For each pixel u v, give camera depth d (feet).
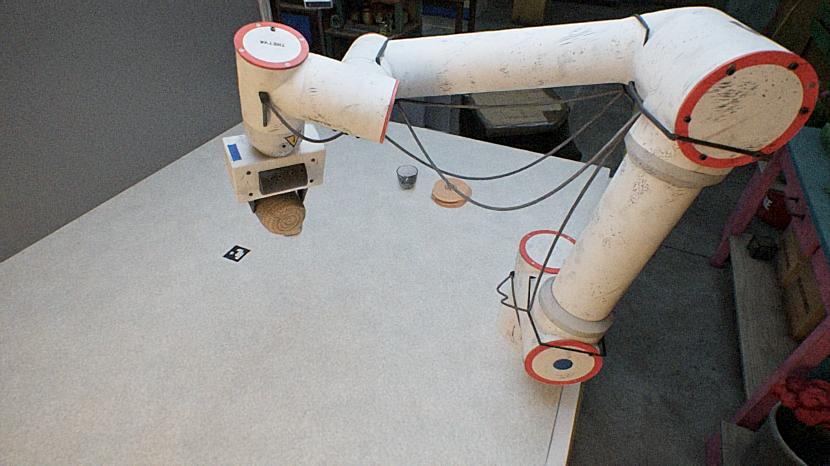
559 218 3.998
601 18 19.874
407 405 2.604
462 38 1.876
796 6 12.056
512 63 1.837
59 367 2.781
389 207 4.106
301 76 1.629
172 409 2.573
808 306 5.363
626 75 1.834
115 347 2.898
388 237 3.775
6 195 3.408
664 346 6.293
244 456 2.373
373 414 2.560
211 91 4.896
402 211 4.060
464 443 2.435
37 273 3.412
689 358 6.143
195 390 2.667
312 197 4.219
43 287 3.301
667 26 1.608
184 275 3.409
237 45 1.572
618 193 1.745
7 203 3.428
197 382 2.708
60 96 3.561
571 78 1.866
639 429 5.362
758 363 5.261
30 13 3.239
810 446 4.403
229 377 2.736
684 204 1.653
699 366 6.046
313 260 3.549
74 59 3.581
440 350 2.901
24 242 3.609
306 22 9.527
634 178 1.669
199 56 4.636
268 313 3.128
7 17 3.126
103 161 4.017
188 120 4.725
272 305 3.184
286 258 3.565
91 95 3.772
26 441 2.425
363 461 2.358
